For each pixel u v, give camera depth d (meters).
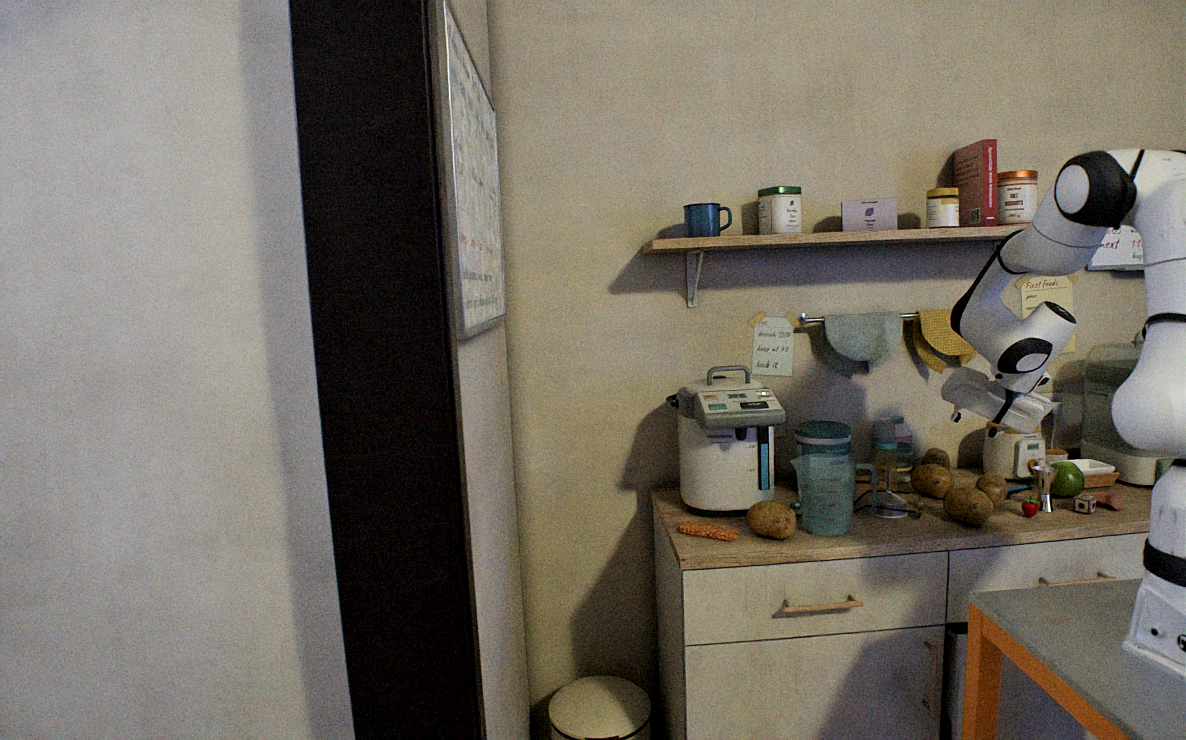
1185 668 0.803
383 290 0.832
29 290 0.986
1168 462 1.470
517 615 1.615
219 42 0.958
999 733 1.298
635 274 1.706
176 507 1.028
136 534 1.030
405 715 0.892
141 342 1.000
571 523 1.769
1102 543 1.320
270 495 1.030
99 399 1.007
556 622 1.797
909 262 1.723
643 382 1.736
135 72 0.958
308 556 1.042
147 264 0.988
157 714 1.063
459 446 0.874
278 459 1.024
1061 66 1.680
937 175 1.701
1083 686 0.806
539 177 1.675
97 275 0.987
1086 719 0.800
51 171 0.969
